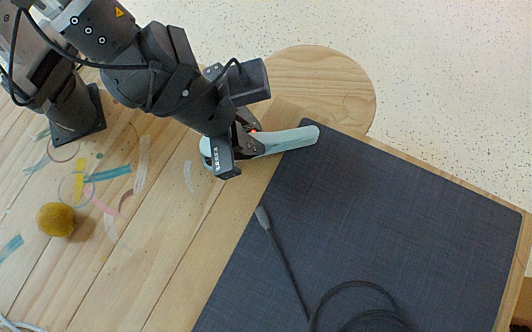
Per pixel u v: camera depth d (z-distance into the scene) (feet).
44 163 2.008
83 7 1.101
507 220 1.876
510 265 1.784
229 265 1.805
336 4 5.722
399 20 5.619
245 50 5.373
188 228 1.880
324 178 1.972
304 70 3.437
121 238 1.857
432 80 5.205
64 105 1.823
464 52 5.411
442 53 5.392
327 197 1.933
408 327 1.657
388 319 1.675
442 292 1.745
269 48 5.387
